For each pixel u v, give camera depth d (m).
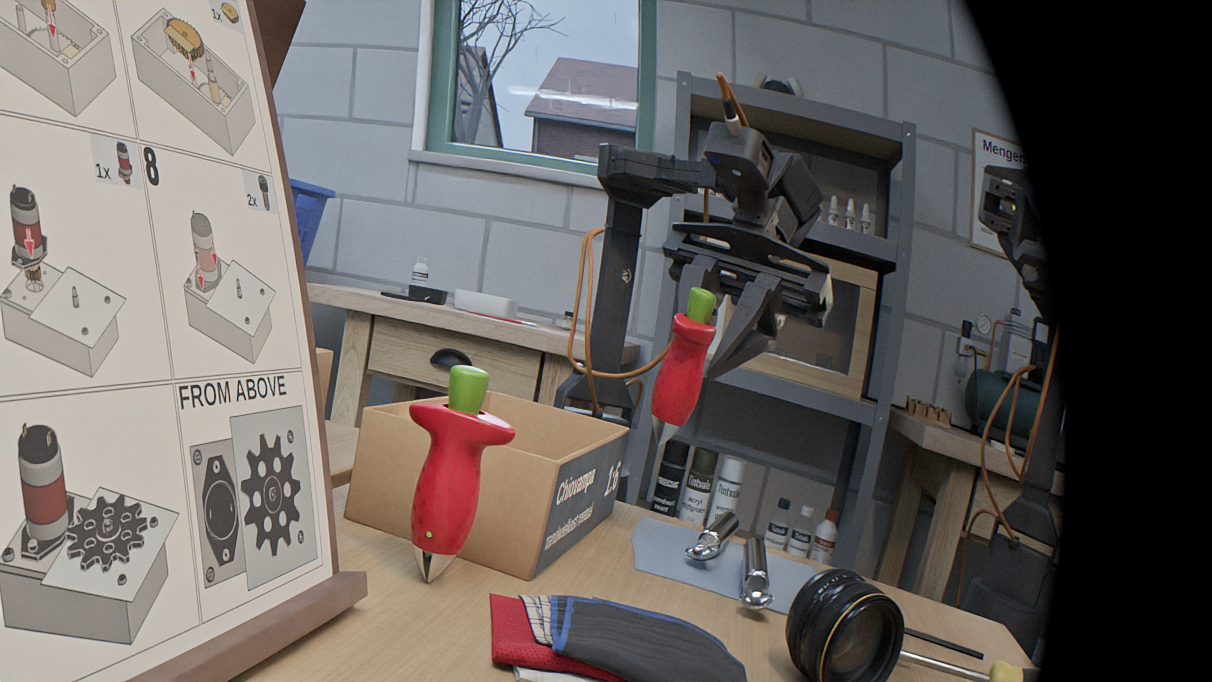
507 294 2.192
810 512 1.454
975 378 1.088
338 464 0.691
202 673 0.305
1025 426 1.052
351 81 2.416
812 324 0.468
